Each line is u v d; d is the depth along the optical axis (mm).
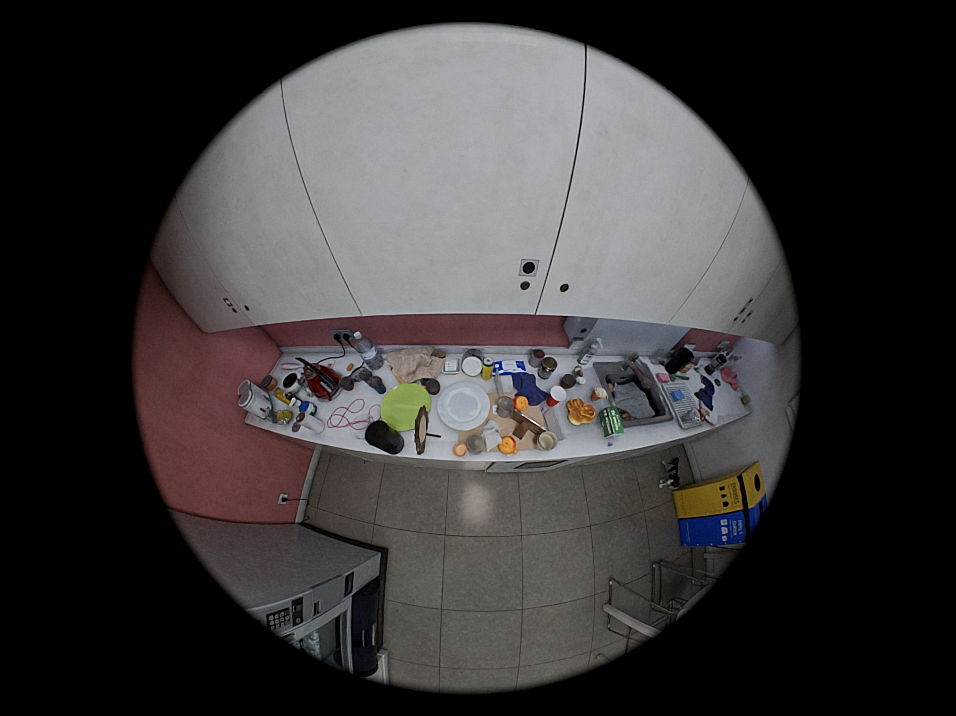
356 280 410
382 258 368
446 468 1354
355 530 1123
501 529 1159
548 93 128
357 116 154
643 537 927
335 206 272
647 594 574
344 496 1288
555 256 352
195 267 281
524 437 798
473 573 959
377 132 182
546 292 425
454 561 1019
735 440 757
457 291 436
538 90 127
